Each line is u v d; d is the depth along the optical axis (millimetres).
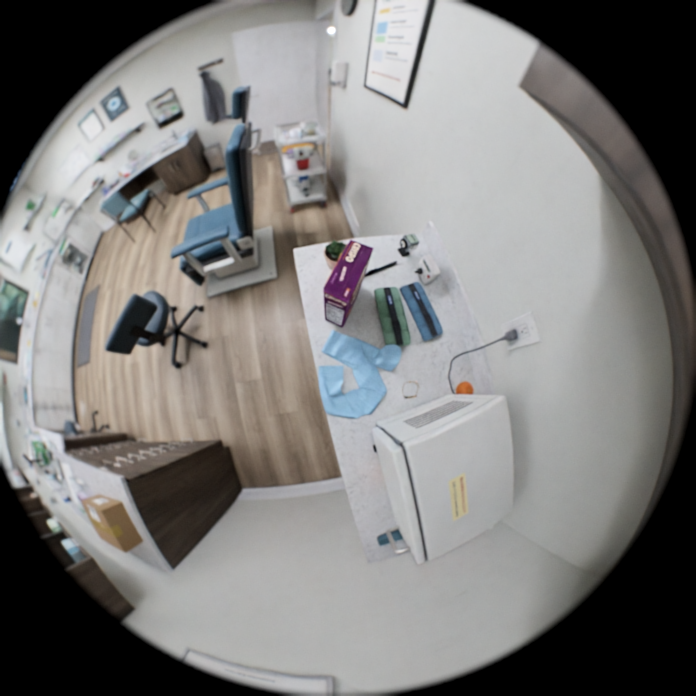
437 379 610
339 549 561
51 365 756
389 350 610
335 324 629
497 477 295
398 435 378
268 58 605
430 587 253
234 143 546
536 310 337
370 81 469
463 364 624
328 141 2172
